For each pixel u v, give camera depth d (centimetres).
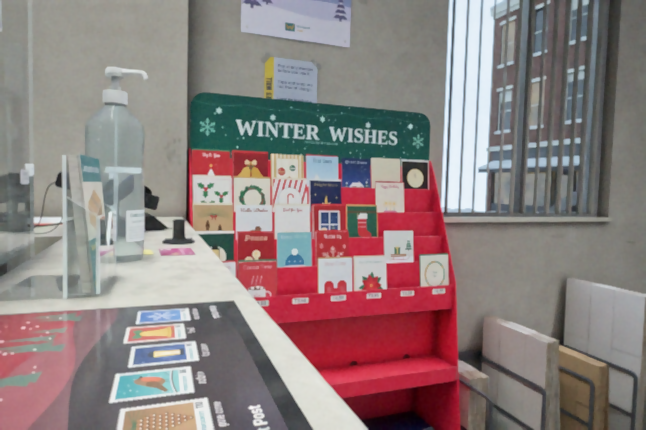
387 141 184.8
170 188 152.2
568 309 233.6
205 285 51.1
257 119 165.2
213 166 158.6
